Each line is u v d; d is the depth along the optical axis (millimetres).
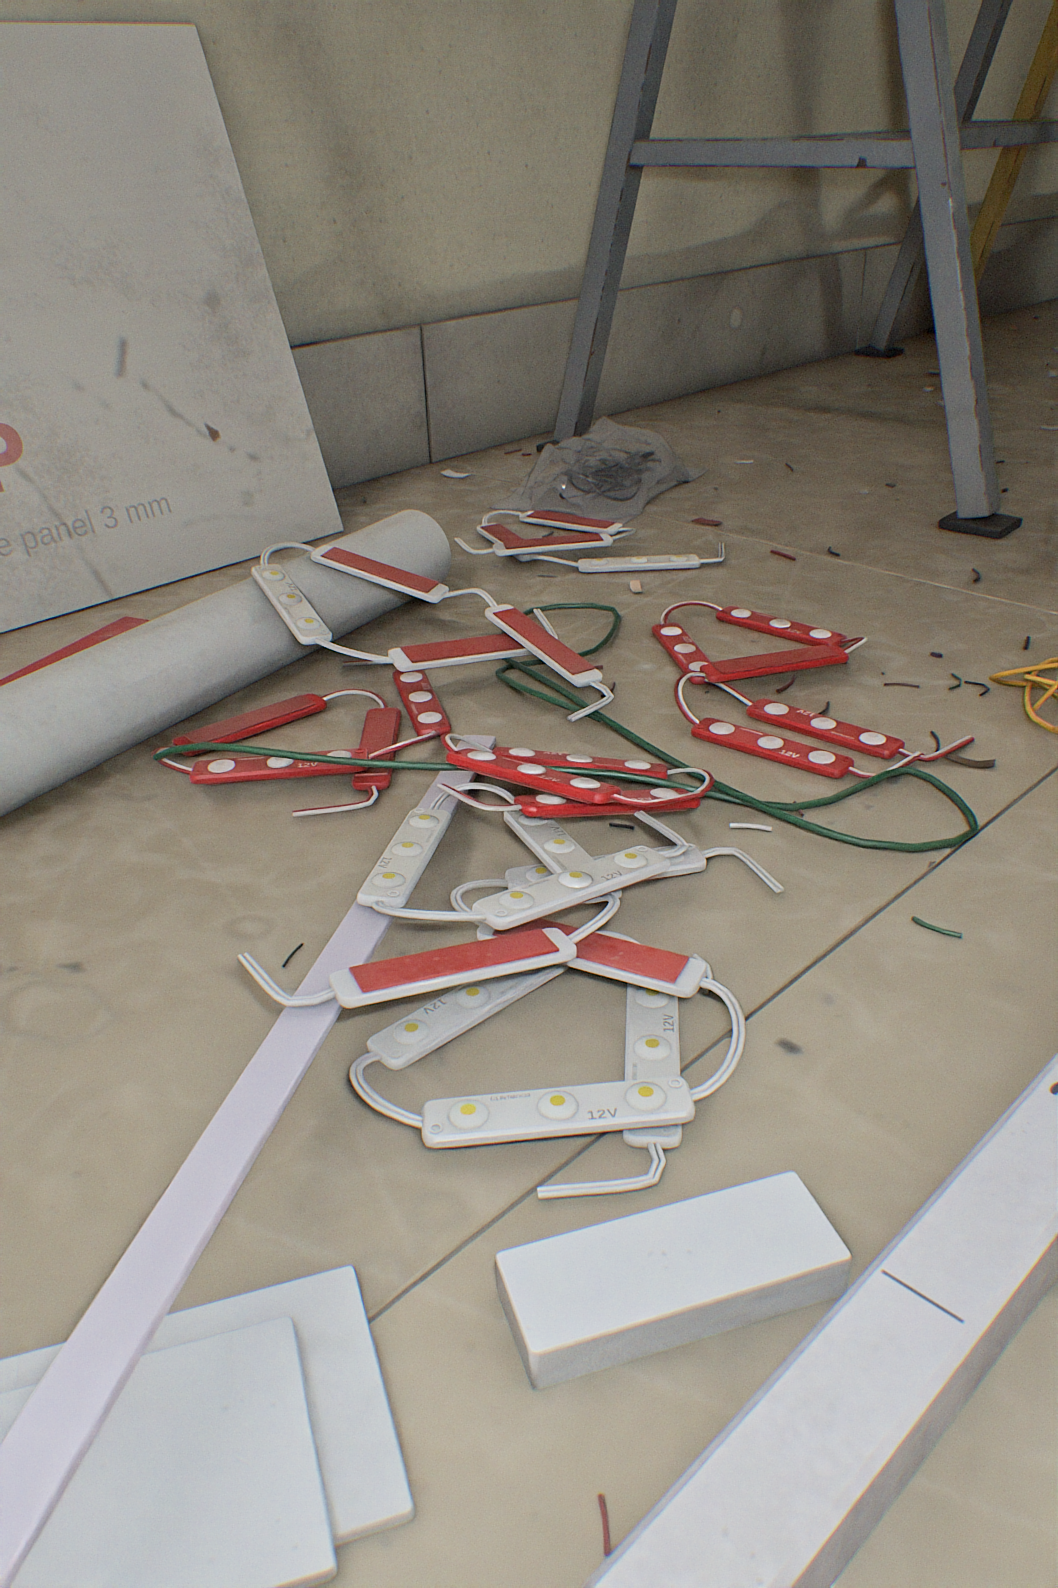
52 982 388
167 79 702
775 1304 271
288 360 761
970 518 762
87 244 675
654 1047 344
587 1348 258
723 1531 208
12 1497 196
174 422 712
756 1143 320
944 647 601
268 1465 240
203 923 414
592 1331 258
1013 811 463
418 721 535
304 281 822
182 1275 241
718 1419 253
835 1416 226
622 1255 275
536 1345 256
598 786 425
